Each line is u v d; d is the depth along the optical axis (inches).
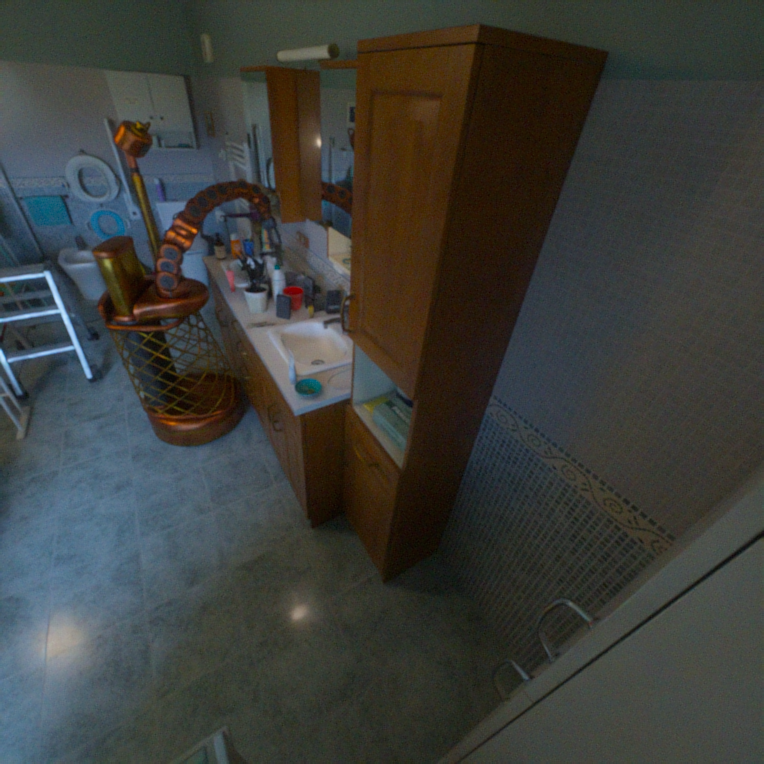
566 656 16.57
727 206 24.13
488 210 29.79
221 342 125.65
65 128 126.92
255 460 86.63
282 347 64.30
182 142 145.14
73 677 53.41
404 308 36.18
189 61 133.90
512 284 36.94
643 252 28.89
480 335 38.97
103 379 106.49
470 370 41.78
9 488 76.90
